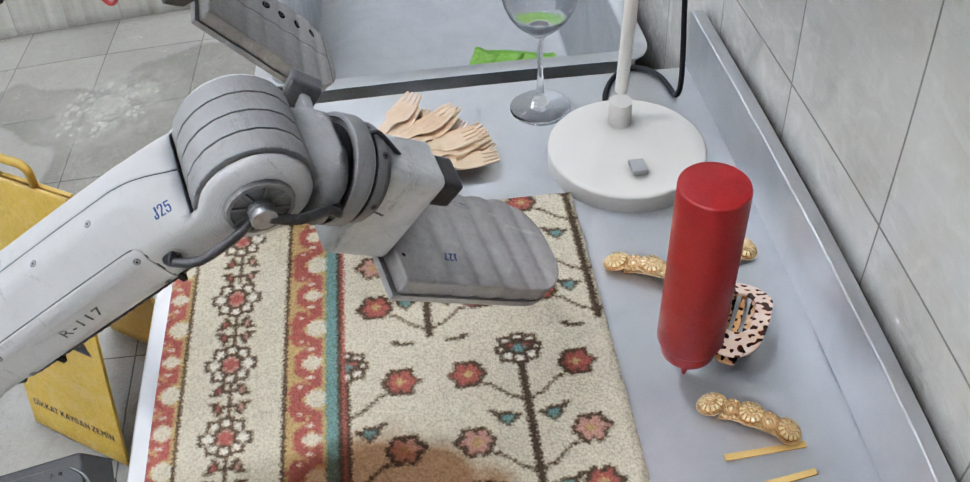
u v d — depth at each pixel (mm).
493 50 1763
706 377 781
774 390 768
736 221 633
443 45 1786
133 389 1862
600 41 1420
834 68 752
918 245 646
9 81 2768
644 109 1023
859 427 731
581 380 773
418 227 662
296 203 514
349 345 807
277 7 850
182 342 813
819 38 773
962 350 596
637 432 734
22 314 498
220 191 481
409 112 1027
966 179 570
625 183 933
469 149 986
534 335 811
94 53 2856
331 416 752
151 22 2980
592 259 888
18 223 1489
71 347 528
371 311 836
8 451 1744
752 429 741
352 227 587
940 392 631
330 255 889
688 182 643
